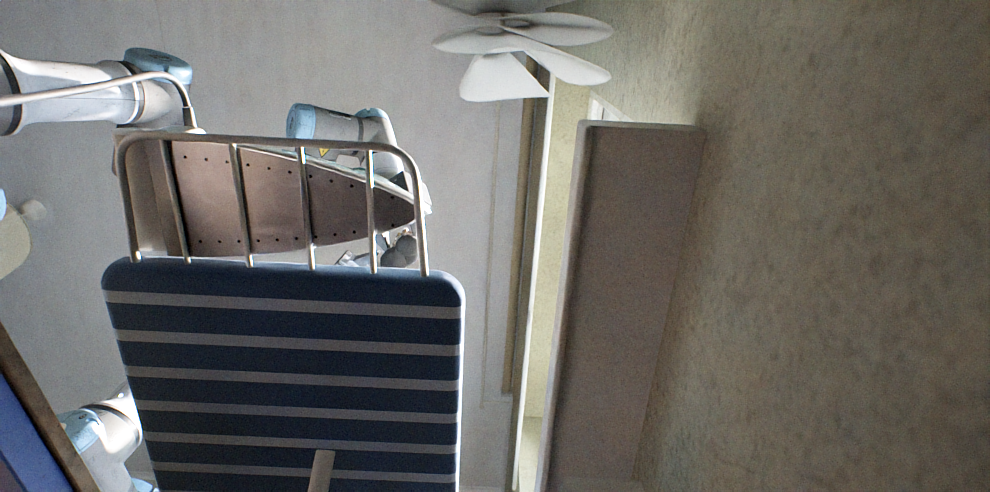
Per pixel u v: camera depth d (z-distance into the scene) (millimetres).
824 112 273
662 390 493
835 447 252
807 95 289
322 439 596
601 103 1508
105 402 701
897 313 219
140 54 655
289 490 629
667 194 444
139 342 544
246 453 606
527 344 1695
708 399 393
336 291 518
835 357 255
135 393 572
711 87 417
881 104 233
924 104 210
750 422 331
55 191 2205
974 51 189
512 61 1062
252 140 462
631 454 563
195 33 1949
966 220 189
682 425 441
